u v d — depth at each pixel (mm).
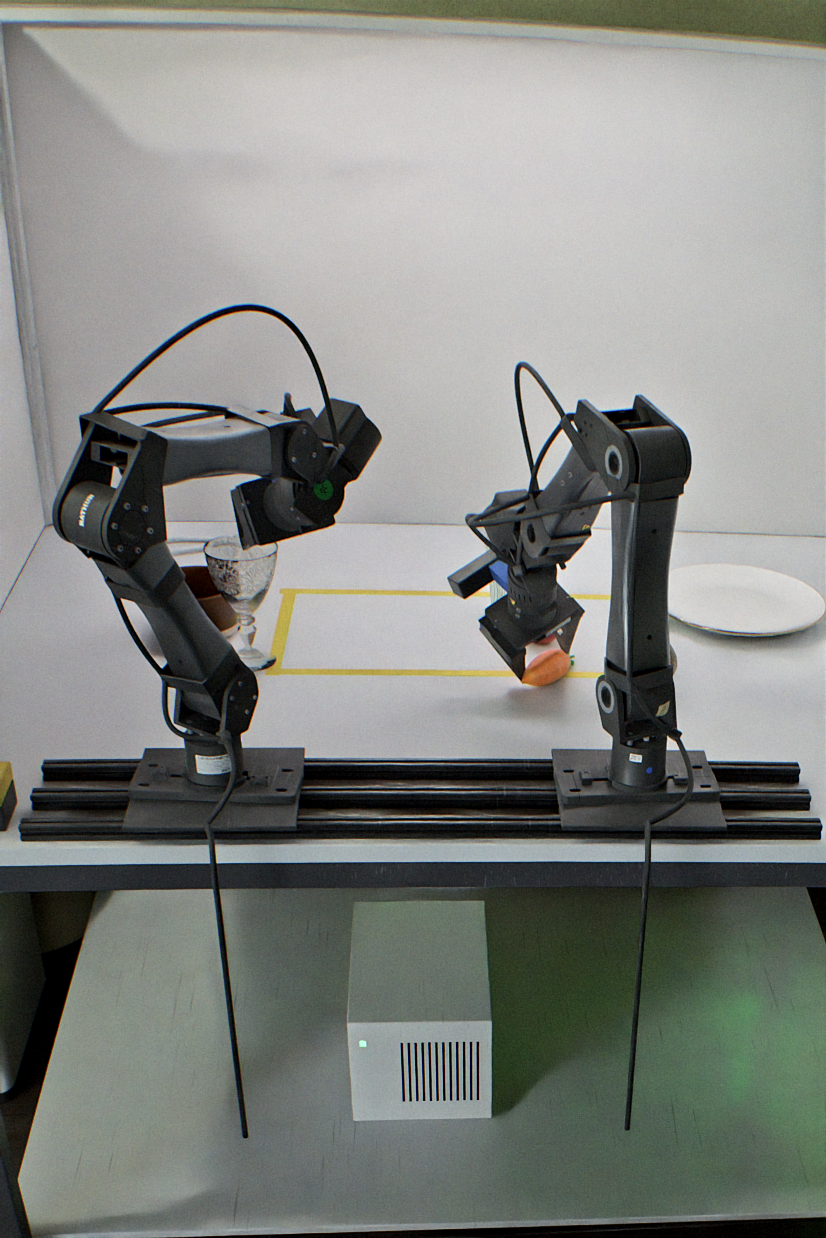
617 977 2757
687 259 2369
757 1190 2374
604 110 2216
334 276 2314
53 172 2159
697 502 2622
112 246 2237
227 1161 2320
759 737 2086
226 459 1590
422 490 2546
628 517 1687
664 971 2783
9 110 2093
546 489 1818
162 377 2371
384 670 2148
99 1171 2280
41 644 2135
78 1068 2450
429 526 2577
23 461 2324
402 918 2510
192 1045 2517
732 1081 2566
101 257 2245
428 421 2475
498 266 2339
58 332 2303
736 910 2953
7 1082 2702
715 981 2774
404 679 2131
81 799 1798
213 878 1734
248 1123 2387
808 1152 2450
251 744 1959
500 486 2560
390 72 2144
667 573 1756
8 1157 2057
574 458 1743
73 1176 2267
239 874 1811
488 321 2389
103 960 2669
